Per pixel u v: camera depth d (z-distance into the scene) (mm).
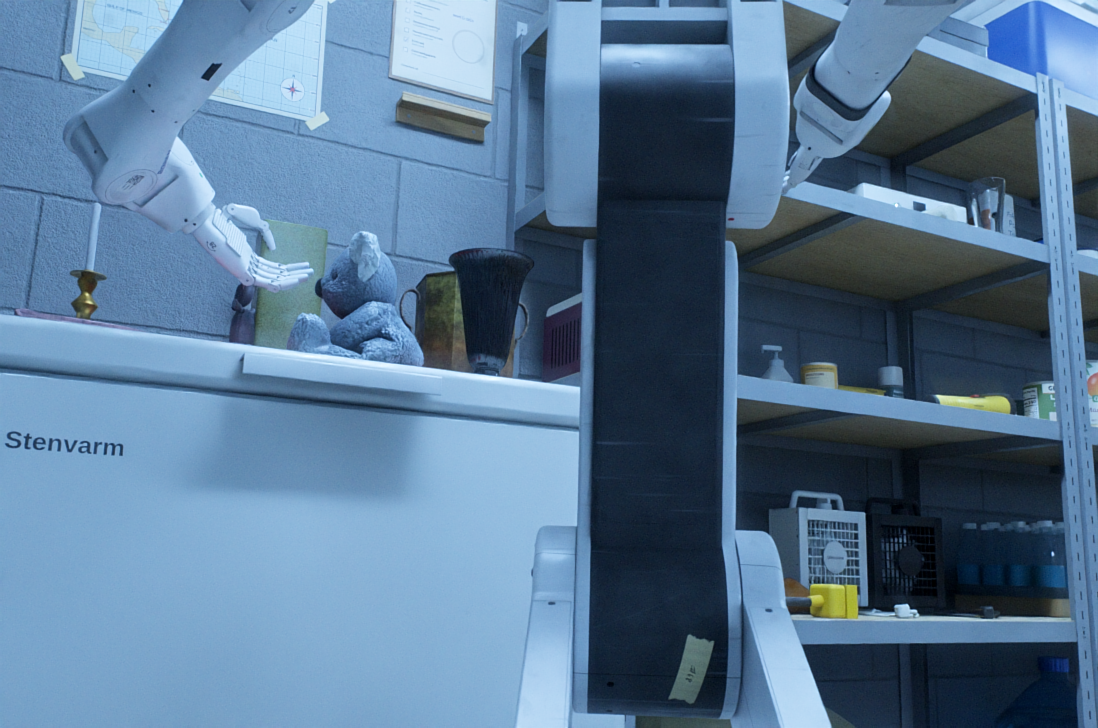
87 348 1048
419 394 1214
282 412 1137
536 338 1972
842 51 995
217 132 1740
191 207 1243
